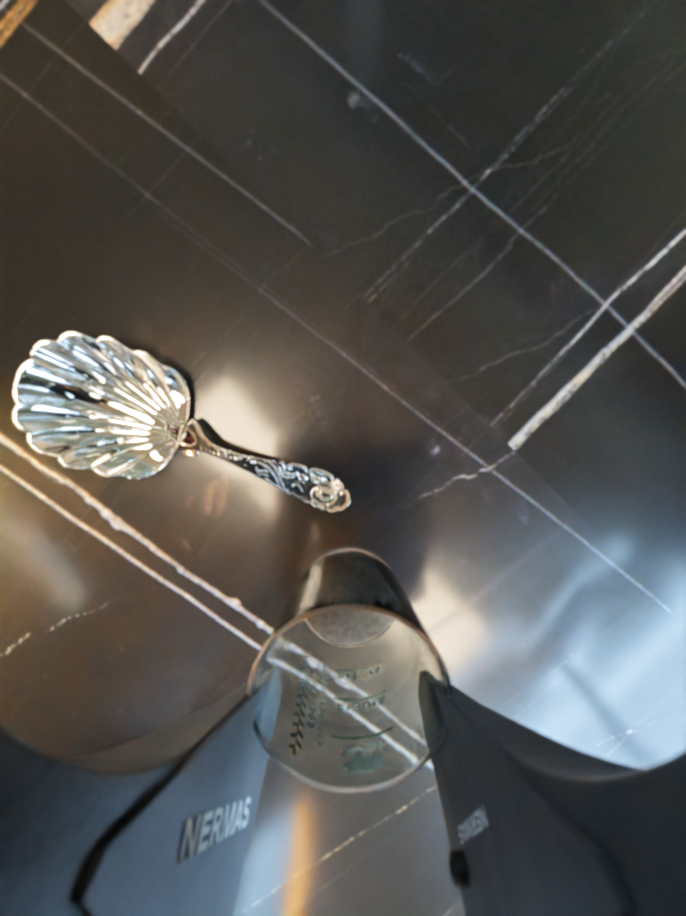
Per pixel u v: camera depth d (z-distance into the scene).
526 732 0.073
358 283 0.140
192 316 0.142
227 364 0.144
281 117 0.134
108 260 0.141
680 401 0.142
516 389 0.143
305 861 0.166
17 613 0.156
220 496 0.149
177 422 0.145
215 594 0.154
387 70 0.132
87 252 0.140
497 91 0.132
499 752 0.065
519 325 0.140
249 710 0.093
